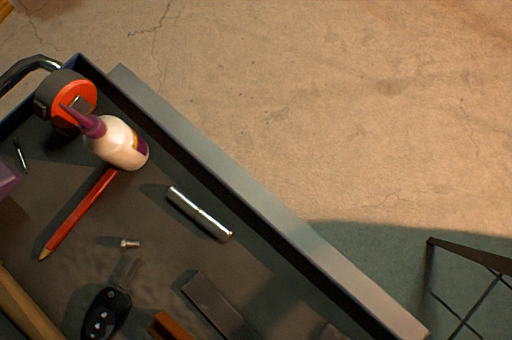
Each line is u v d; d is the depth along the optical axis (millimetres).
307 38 1421
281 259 423
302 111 1347
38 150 457
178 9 1458
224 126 1335
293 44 1415
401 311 420
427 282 1198
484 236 1233
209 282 412
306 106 1352
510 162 1295
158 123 438
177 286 416
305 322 406
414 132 1324
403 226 1243
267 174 1291
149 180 447
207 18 1447
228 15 1449
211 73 1387
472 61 1393
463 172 1287
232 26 1437
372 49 1408
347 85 1371
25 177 449
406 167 1293
